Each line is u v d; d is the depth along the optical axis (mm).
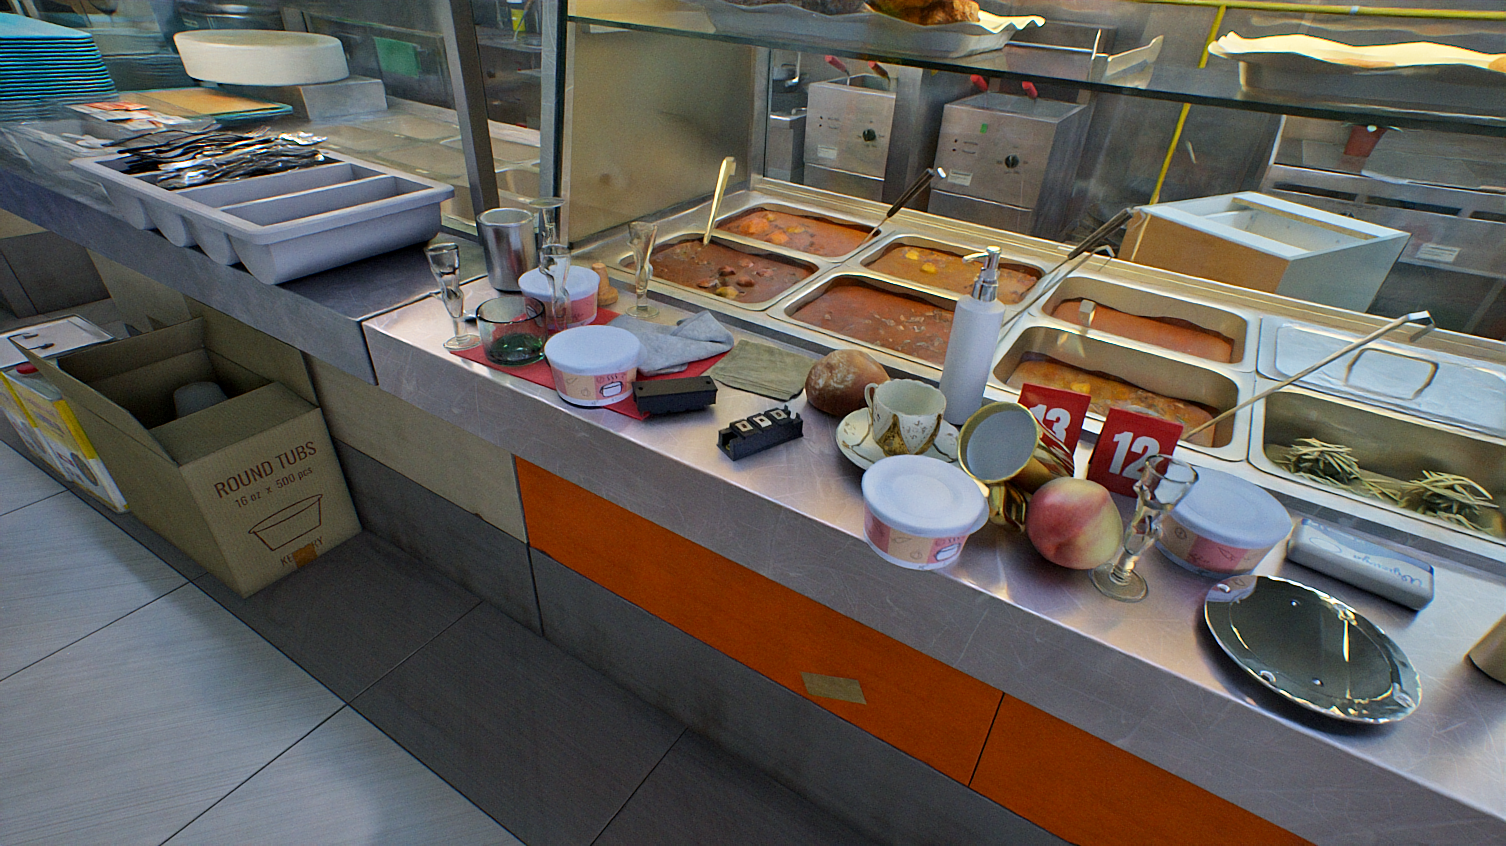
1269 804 574
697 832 1279
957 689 1000
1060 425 773
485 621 1644
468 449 1411
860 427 807
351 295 1055
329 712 1432
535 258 1095
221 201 1138
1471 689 574
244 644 1555
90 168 1148
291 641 1567
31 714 1403
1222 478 701
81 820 1247
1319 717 541
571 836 1261
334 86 1997
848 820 1292
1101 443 751
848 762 1210
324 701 1451
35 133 1547
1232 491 683
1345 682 549
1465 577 683
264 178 1178
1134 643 590
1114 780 925
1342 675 554
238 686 1470
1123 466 748
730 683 1290
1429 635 618
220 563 1618
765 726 1294
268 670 1504
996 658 655
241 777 1316
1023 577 647
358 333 1003
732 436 781
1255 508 663
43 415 1766
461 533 1589
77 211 1340
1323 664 562
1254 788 575
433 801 1298
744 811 1316
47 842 1218
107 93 1651
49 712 1408
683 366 922
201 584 1687
